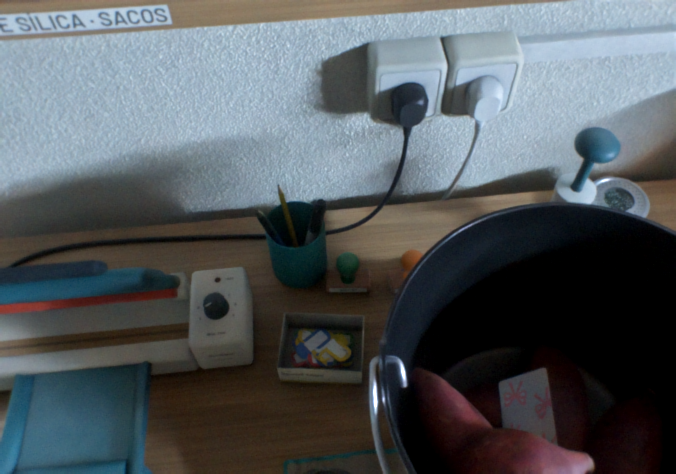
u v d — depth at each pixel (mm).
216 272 696
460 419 514
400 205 842
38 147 743
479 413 532
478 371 699
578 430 584
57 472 593
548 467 445
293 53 667
